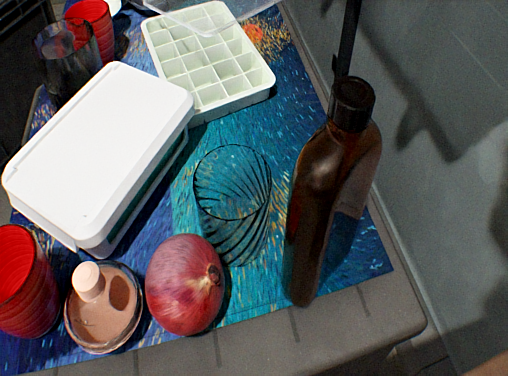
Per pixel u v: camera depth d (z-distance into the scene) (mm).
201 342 337
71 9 536
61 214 329
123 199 352
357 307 369
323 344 344
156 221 414
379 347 349
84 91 432
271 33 674
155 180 427
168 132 407
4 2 964
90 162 370
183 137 469
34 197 337
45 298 297
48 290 301
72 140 387
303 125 529
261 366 327
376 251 410
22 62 1077
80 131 396
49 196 340
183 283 297
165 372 316
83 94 429
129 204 393
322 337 348
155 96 441
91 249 354
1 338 313
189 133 504
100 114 414
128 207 392
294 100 562
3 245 308
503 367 180
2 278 315
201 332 342
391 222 982
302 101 562
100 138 391
